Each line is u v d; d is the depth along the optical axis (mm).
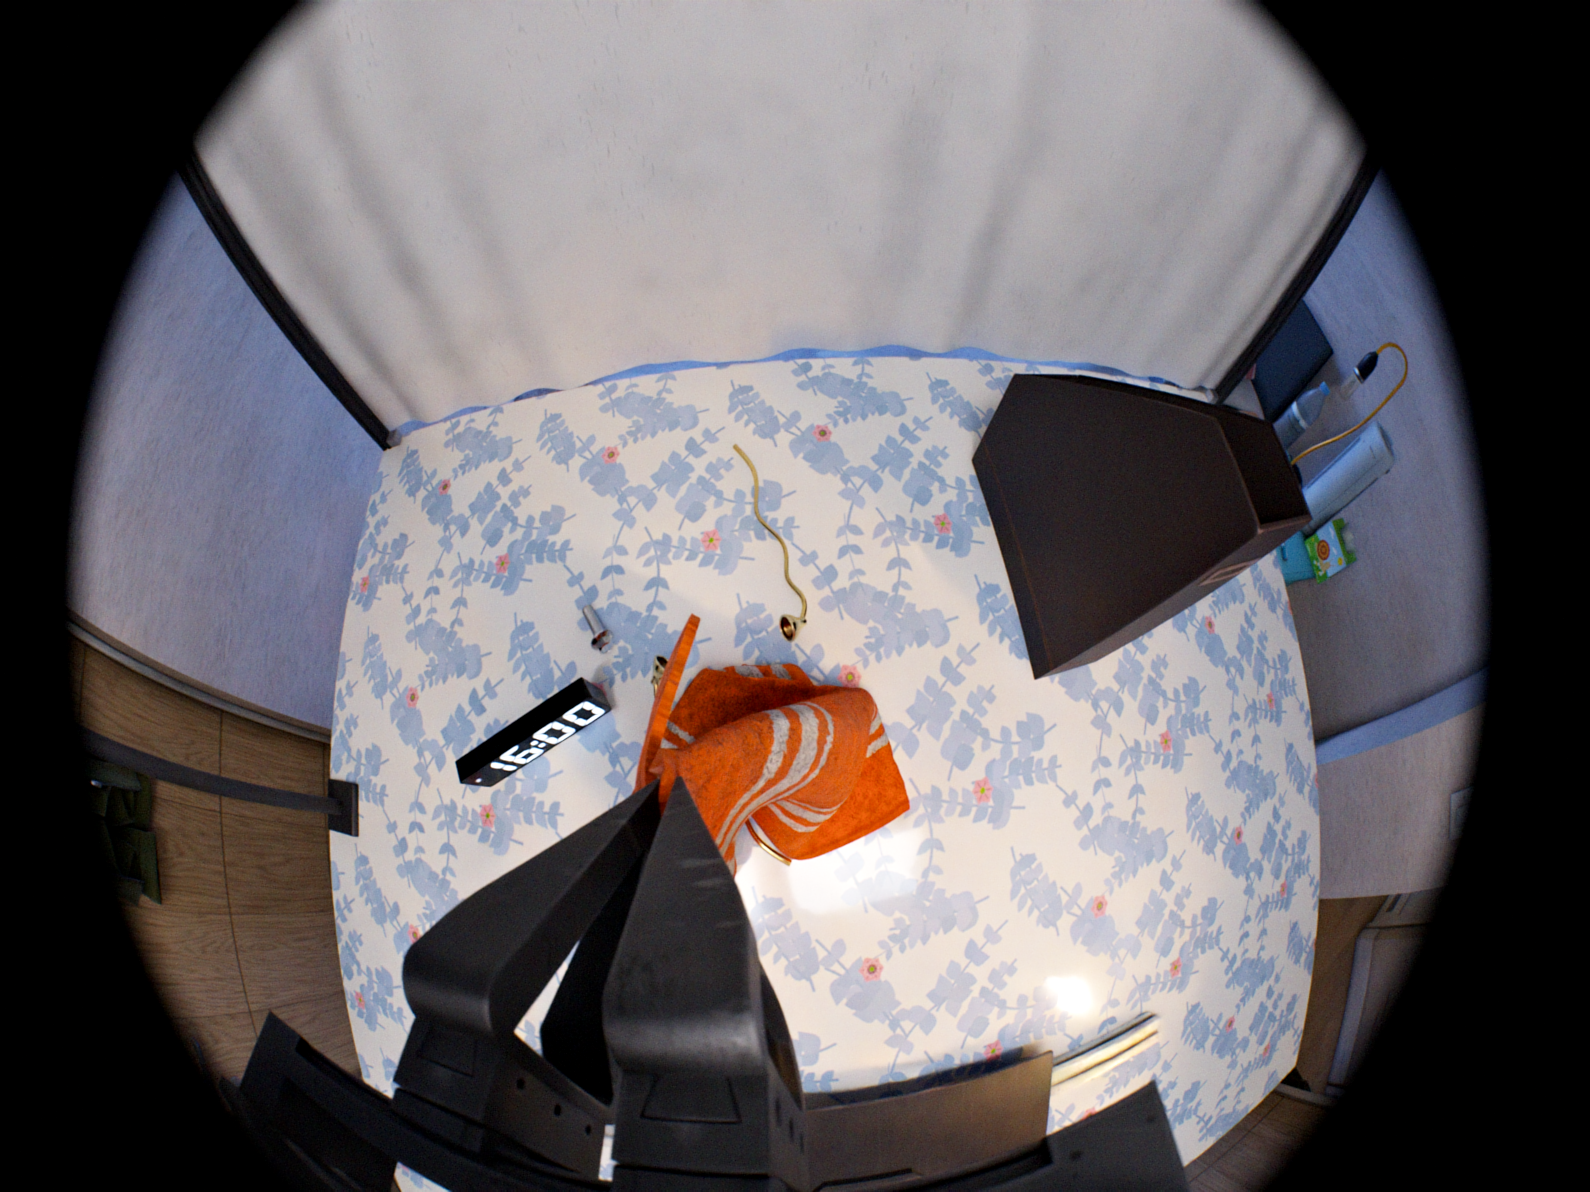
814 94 308
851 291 515
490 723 460
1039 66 249
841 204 415
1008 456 458
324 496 791
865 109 319
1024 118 303
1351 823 452
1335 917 913
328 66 129
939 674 470
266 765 685
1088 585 355
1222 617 478
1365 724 615
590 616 481
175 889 282
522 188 339
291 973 539
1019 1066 311
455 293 422
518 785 440
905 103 308
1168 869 390
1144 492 272
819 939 396
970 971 378
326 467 791
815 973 385
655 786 117
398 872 403
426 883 402
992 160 350
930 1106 305
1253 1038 281
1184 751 430
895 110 316
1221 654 463
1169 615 324
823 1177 282
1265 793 400
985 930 391
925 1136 293
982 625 485
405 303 414
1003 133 321
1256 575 496
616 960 55
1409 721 368
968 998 369
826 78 294
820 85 300
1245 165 243
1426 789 237
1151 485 264
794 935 398
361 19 113
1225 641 468
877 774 432
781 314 543
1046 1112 287
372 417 531
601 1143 57
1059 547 393
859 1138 297
